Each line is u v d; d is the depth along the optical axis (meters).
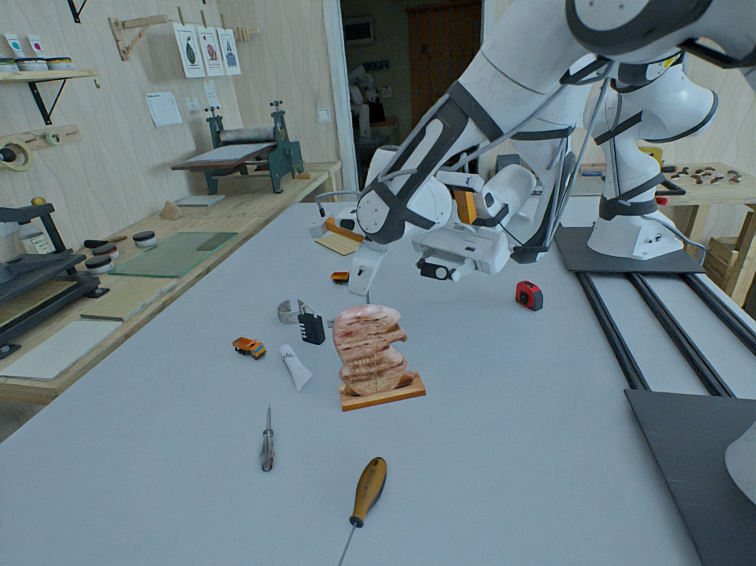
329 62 2.393
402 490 0.548
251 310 1.014
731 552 0.425
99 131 1.649
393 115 4.363
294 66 2.447
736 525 0.447
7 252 1.328
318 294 1.056
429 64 4.061
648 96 0.815
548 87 0.516
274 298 1.058
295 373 0.759
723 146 2.158
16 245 1.354
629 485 0.526
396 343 0.839
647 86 0.792
